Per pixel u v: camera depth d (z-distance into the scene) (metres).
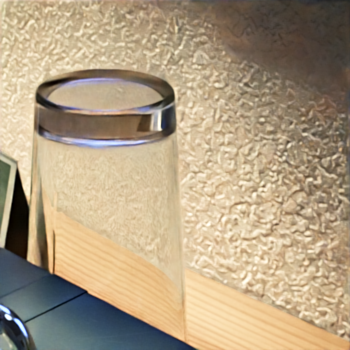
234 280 0.595
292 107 0.526
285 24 0.512
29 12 0.652
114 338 0.379
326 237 0.536
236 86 0.548
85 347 0.373
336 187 0.522
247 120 0.550
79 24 0.622
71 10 0.623
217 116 0.565
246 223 0.574
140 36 0.588
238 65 0.543
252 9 0.524
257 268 0.579
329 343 0.540
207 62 0.558
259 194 0.560
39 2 0.642
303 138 0.527
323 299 0.551
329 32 0.495
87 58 0.626
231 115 0.557
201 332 0.548
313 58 0.507
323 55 0.502
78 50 0.629
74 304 0.401
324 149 0.520
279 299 0.574
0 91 0.700
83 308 0.398
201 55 0.559
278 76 0.526
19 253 0.564
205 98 0.567
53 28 0.640
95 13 0.608
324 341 0.542
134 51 0.595
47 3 0.637
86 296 0.407
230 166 0.569
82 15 0.617
